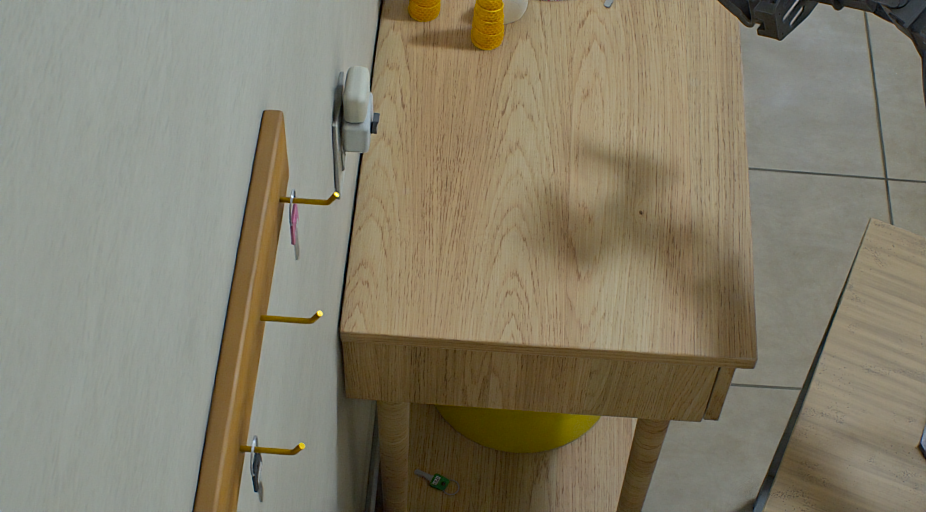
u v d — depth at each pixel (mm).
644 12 1949
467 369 1745
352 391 1803
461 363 1736
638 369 1722
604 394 1771
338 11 1458
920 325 1755
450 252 1732
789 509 1619
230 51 884
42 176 525
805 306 2662
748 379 2576
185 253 794
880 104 2931
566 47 1911
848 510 1619
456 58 1896
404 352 1725
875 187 2815
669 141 1830
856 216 2776
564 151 1817
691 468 2479
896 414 1687
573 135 1832
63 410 572
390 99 1856
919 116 2917
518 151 1816
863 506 1622
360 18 1692
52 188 538
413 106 1851
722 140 1834
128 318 673
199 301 843
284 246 1189
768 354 2605
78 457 599
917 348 1737
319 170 1396
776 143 2867
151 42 678
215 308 897
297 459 1375
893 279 1791
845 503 1624
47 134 527
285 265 1203
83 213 584
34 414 533
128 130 648
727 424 2527
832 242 2741
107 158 615
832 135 2883
